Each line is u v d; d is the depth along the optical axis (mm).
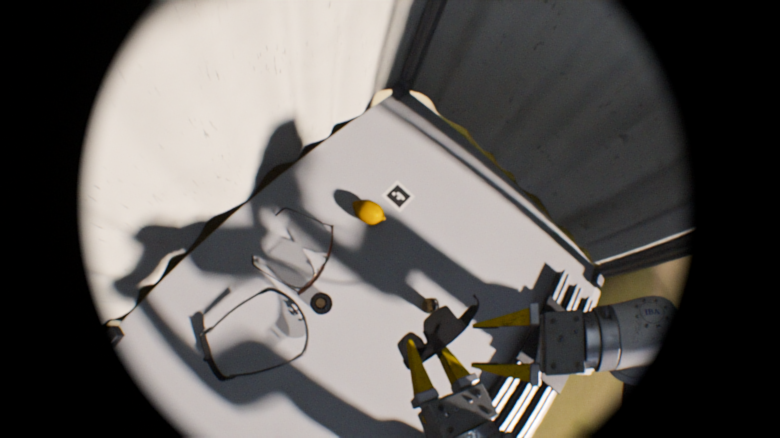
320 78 459
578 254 684
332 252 548
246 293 478
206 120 314
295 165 603
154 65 199
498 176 718
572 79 446
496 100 617
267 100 405
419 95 1266
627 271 564
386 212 607
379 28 468
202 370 399
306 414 414
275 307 482
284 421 399
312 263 530
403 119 720
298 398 424
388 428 432
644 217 485
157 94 226
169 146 295
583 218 638
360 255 558
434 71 686
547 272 638
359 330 500
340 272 536
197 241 609
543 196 706
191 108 278
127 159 255
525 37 465
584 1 328
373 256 563
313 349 467
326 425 413
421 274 569
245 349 437
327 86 493
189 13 199
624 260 579
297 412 412
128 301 383
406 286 553
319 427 409
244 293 477
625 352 193
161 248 413
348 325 499
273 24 290
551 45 428
